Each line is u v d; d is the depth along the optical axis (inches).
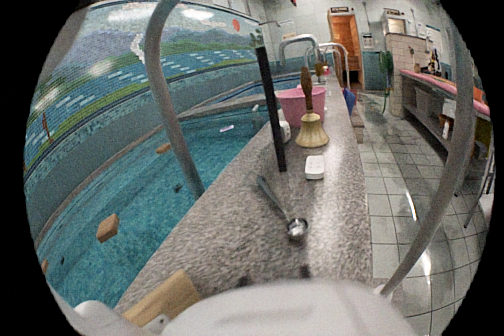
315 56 41.24
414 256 9.67
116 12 29.35
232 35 97.89
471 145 17.58
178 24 58.11
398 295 13.98
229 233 8.72
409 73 52.30
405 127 65.78
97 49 28.77
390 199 36.75
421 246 8.88
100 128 36.73
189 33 65.36
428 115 50.94
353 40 189.50
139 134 50.97
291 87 114.83
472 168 19.86
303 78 12.42
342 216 7.77
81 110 29.24
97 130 35.79
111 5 25.68
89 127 32.93
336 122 17.93
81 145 30.85
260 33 137.31
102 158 38.26
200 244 8.43
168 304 5.07
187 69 68.47
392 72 69.85
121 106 42.95
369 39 118.42
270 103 9.90
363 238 6.39
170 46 57.34
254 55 128.19
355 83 190.13
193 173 15.98
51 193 20.19
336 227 7.37
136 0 34.64
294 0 102.87
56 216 20.22
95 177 34.33
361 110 97.06
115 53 35.92
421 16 69.18
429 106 48.31
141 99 49.97
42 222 15.04
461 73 3.02
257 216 9.32
